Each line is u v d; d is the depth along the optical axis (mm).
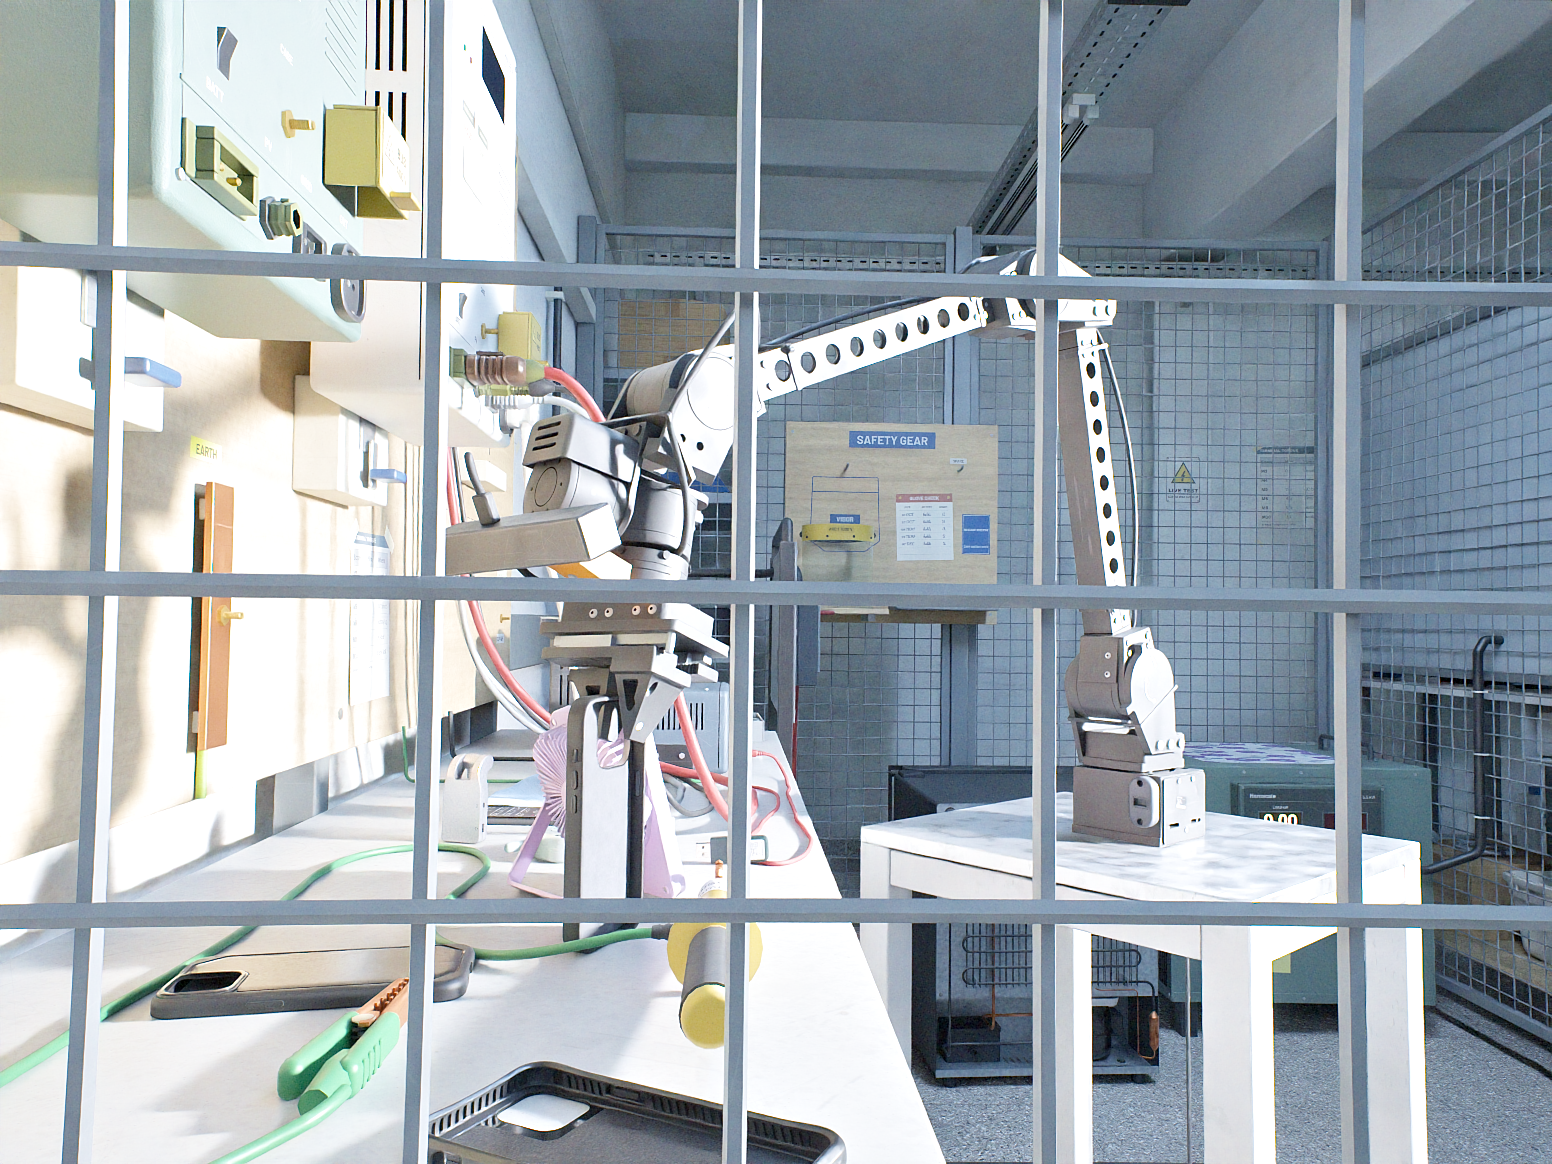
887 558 3324
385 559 1291
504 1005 581
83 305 623
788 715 2200
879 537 3324
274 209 614
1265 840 1104
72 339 616
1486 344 2811
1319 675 3387
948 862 1061
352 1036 515
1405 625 3115
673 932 600
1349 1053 182
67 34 513
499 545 639
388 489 1301
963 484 3341
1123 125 4757
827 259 4485
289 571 1017
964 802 2438
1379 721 4860
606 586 175
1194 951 884
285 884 839
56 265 173
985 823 1167
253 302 681
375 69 955
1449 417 2945
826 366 840
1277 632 4852
